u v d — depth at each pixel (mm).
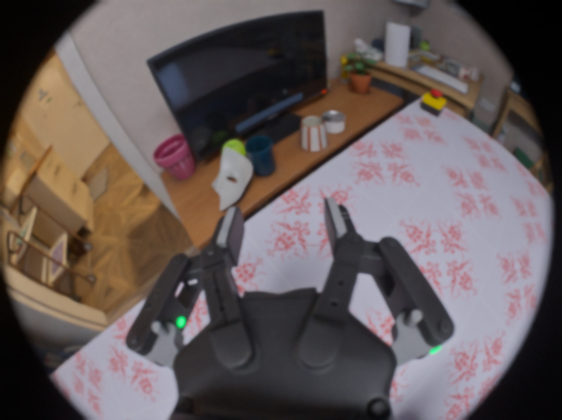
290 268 323
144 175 699
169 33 429
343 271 76
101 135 2470
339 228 105
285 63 563
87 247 1355
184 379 52
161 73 369
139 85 491
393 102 768
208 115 536
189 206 606
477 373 144
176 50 350
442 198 336
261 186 597
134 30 347
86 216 1433
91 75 350
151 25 371
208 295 76
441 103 444
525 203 263
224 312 69
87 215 1459
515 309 168
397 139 448
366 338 58
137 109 540
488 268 235
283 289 306
